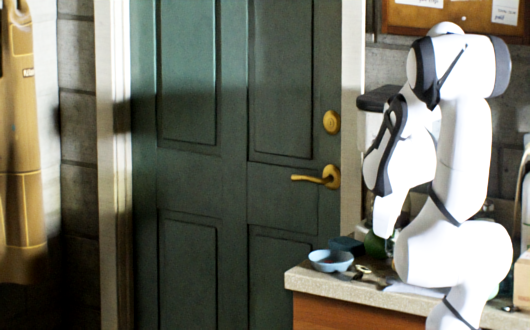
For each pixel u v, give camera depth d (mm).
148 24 4485
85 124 4603
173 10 4429
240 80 4332
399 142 3020
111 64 4488
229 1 4312
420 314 3377
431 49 2749
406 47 3962
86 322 4723
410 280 2845
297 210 4293
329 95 4176
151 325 4654
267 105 4297
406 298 3390
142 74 4526
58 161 4682
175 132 4493
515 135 3824
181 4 4410
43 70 4565
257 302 4421
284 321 4378
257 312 4426
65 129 4651
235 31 4316
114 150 4536
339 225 4222
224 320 4495
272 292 4386
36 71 4533
